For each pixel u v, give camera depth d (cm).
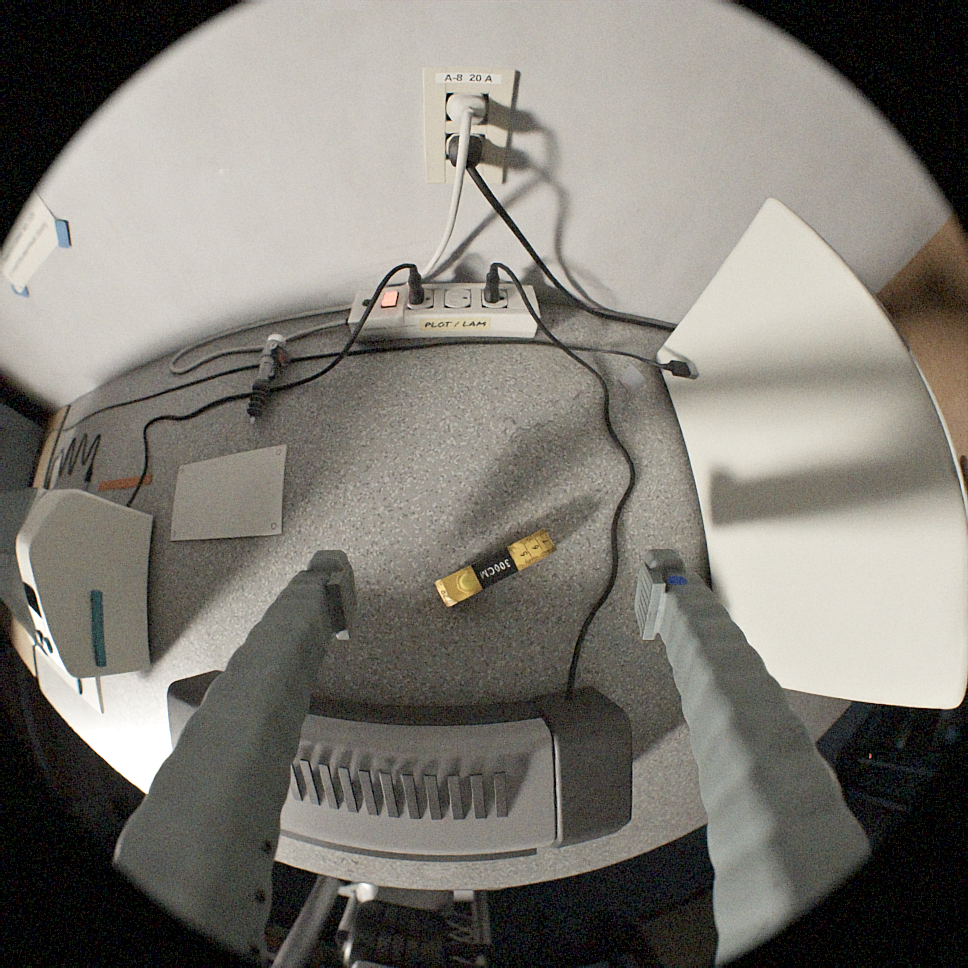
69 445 22.2
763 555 17.7
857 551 9.2
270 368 26.5
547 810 11.6
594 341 32.9
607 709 16.0
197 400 27.0
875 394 7.6
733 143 10.2
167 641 18.0
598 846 14.8
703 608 11.3
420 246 26.0
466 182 19.0
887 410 6.9
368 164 16.0
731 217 18.4
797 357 13.2
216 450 25.2
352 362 29.5
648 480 27.7
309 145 12.5
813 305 10.6
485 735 14.8
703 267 26.2
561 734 14.3
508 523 25.4
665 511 26.8
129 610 15.4
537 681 21.4
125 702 13.2
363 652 21.1
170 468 24.0
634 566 24.9
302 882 37.1
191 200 11.9
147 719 13.5
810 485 13.4
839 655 8.8
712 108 7.8
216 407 26.9
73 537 9.9
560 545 25.1
